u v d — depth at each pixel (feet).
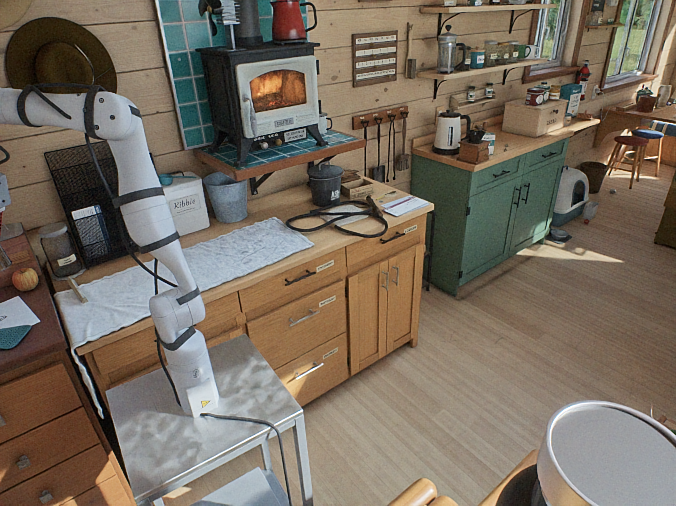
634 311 8.739
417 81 8.353
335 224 6.045
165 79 5.604
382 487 5.765
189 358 3.200
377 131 8.203
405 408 6.884
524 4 8.807
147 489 2.936
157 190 2.950
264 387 3.709
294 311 5.731
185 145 5.966
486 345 8.059
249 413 3.476
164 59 5.508
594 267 10.202
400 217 6.300
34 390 4.083
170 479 2.998
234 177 5.299
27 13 4.505
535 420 6.586
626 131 15.663
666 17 14.370
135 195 2.856
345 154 7.934
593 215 12.363
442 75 7.813
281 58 5.223
